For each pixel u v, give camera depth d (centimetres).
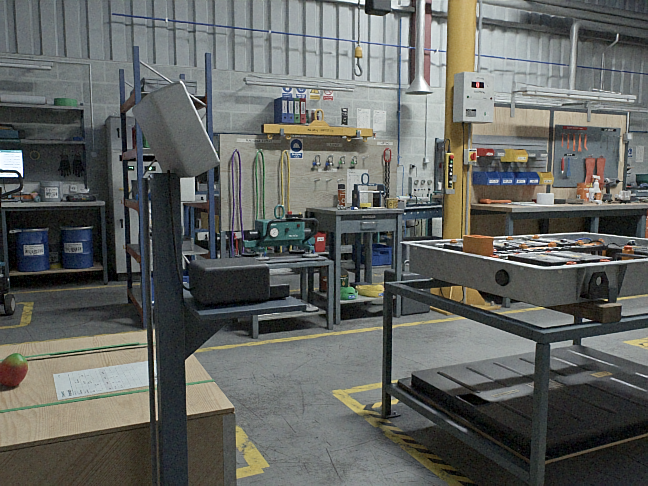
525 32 938.5
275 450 245.8
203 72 719.3
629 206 562.8
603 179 643.9
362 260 572.0
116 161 627.6
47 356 176.6
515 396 244.2
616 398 242.1
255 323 415.3
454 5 487.0
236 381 329.2
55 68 650.4
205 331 118.3
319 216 484.8
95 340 194.1
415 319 474.4
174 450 116.0
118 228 635.9
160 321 112.1
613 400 239.9
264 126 463.3
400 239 473.4
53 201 602.9
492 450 209.9
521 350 389.2
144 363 169.7
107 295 569.8
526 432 209.6
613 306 197.5
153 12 699.6
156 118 101.3
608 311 196.8
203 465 136.1
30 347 185.9
